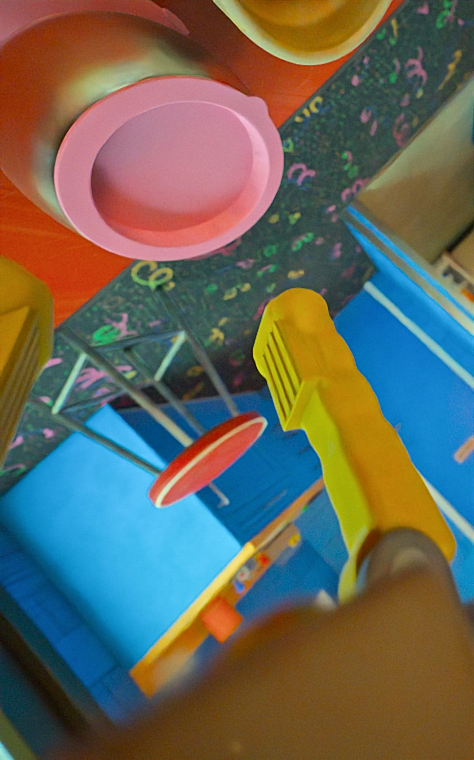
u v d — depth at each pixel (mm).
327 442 99
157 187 219
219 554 1551
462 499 2809
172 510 1581
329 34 196
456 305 1872
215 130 221
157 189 220
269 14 180
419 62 1610
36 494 1609
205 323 1755
